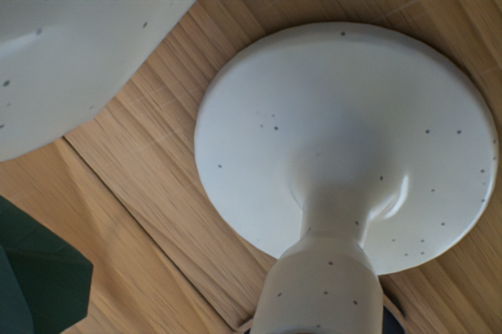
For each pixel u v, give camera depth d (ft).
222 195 1.311
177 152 1.328
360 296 1.055
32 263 0.410
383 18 1.188
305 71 1.198
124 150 1.338
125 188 1.371
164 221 1.391
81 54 0.684
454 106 1.197
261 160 1.263
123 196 1.378
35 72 0.668
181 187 1.357
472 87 1.200
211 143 1.272
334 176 1.196
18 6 0.632
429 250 1.313
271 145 1.249
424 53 1.177
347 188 1.188
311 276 1.058
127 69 0.735
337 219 1.155
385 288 1.400
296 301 1.035
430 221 1.283
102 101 0.748
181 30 1.234
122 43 0.704
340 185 1.189
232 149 1.267
